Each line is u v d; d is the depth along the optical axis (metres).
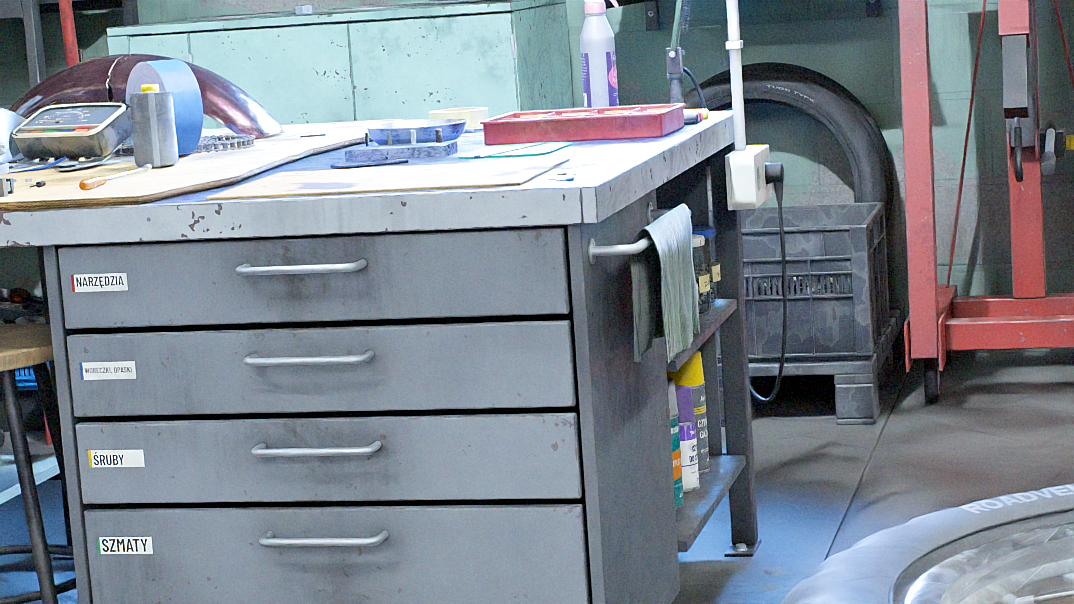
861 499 4.115
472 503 3.307
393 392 2.829
